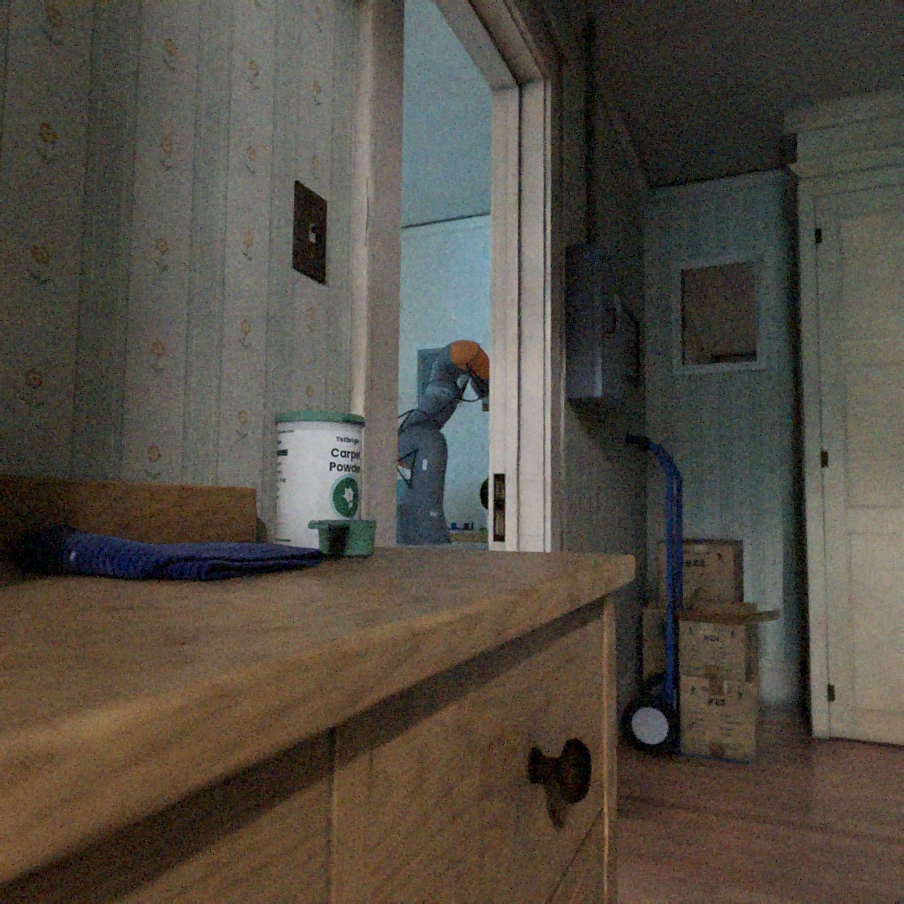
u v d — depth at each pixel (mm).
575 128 2368
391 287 1143
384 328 1120
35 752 120
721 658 2542
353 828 240
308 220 961
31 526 553
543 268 1997
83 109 652
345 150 1060
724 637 2543
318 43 1002
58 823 123
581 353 2163
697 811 2074
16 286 591
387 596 315
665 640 3005
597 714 578
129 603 283
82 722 130
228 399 820
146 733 141
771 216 3434
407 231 4174
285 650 192
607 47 2561
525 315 2007
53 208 623
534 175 2027
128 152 698
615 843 616
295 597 308
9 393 583
